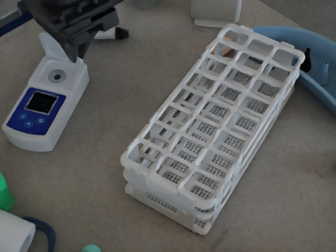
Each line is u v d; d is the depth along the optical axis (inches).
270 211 21.50
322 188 22.19
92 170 22.66
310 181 22.40
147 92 25.43
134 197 21.60
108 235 20.79
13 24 30.50
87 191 22.02
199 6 27.69
